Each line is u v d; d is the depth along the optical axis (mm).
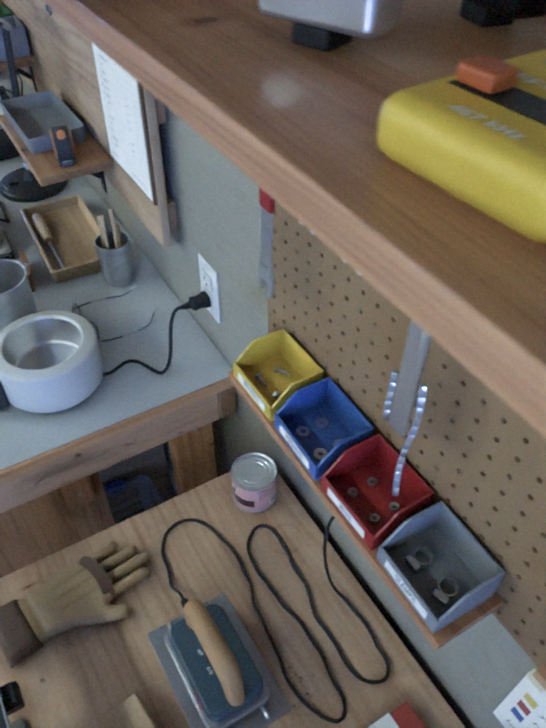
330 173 214
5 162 1785
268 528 1067
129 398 1152
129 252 1347
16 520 1370
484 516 621
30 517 1388
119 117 1117
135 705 834
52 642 929
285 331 854
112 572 987
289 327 859
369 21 273
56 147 1217
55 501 1399
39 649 921
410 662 916
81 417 1119
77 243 1485
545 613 589
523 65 225
